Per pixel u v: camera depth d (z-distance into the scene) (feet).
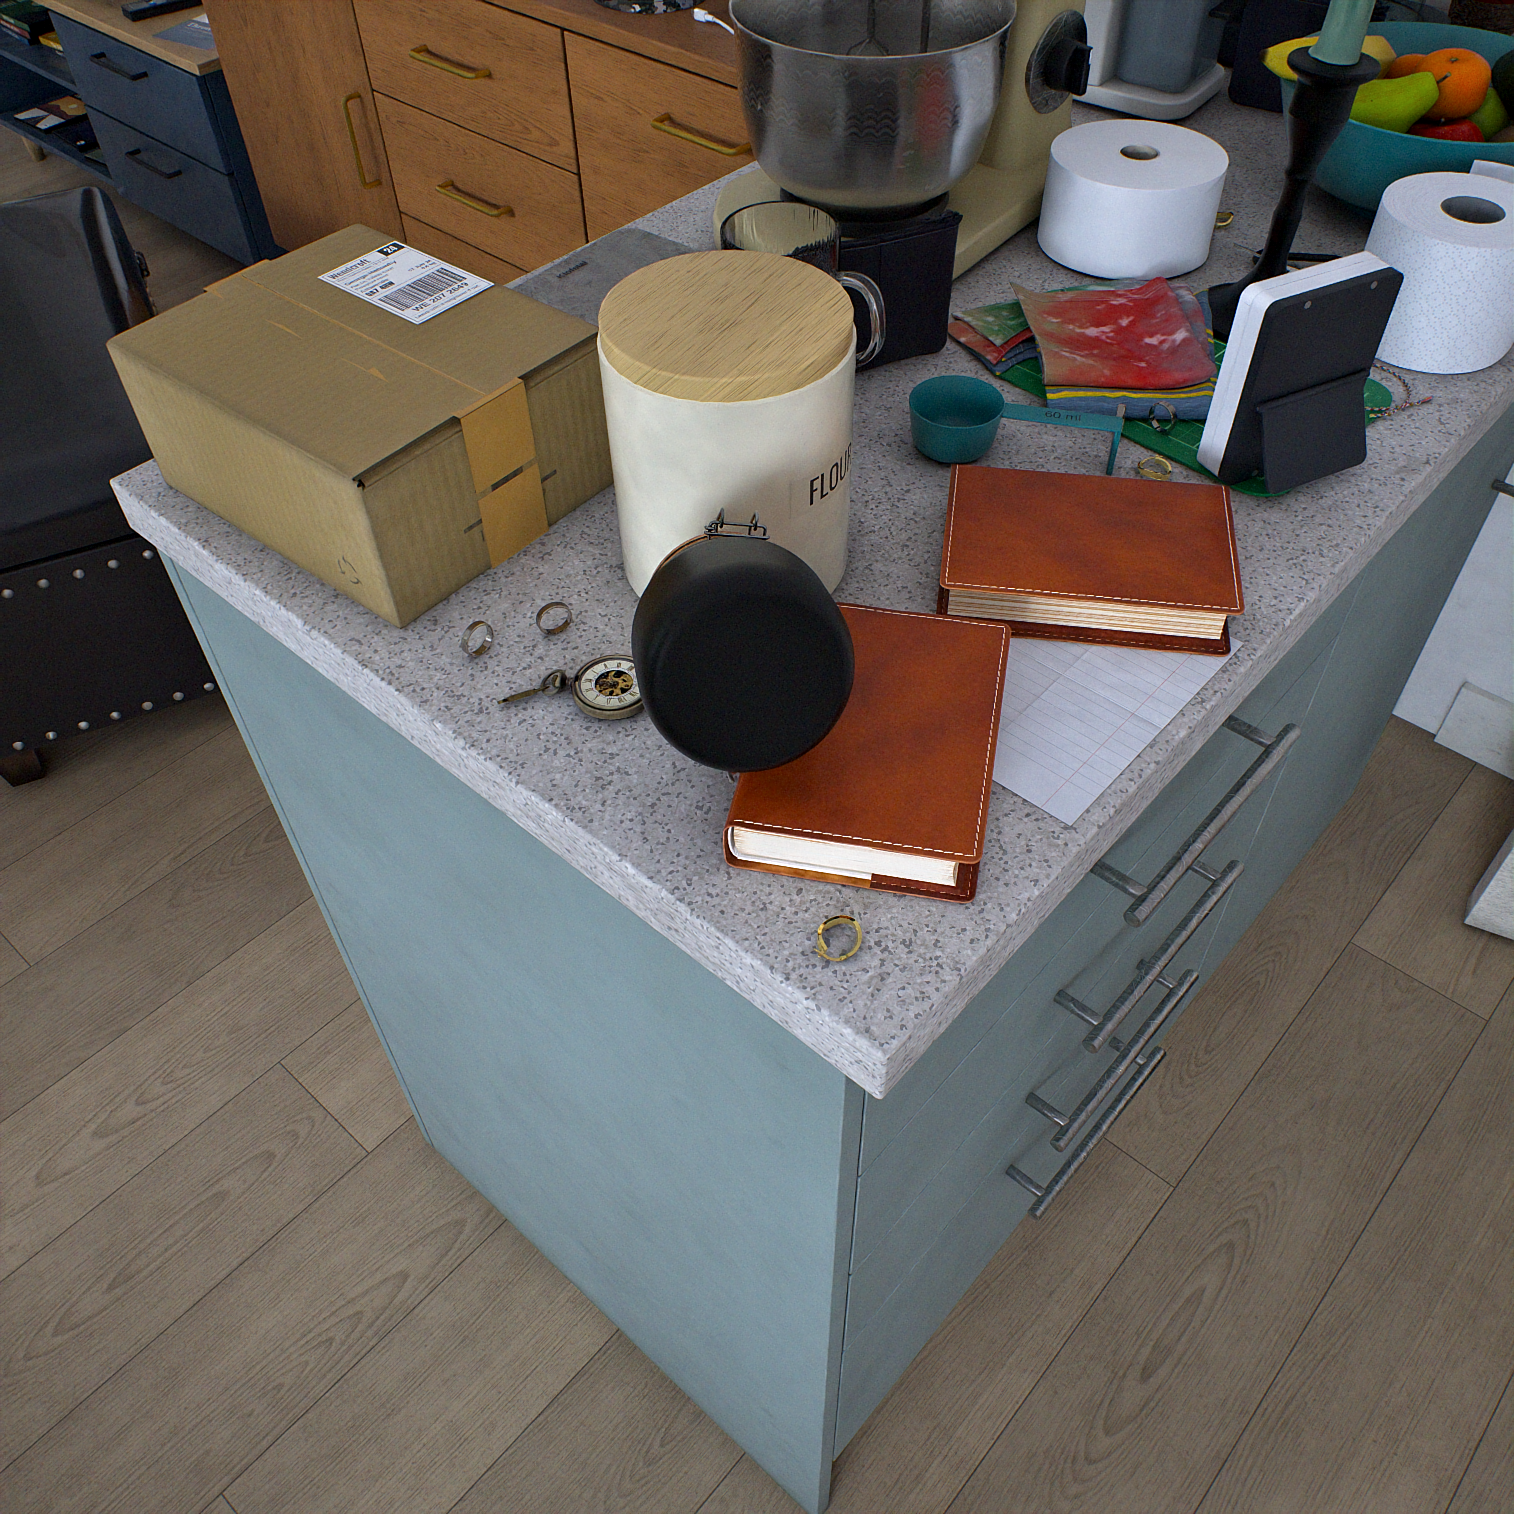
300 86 7.211
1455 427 2.896
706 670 1.890
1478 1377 4.384
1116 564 2.415
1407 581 3.773
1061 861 2.098
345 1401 4.373
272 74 7.331
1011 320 3.155
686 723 1.920
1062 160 3.287
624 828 2.153
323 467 2.280
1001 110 3.493
